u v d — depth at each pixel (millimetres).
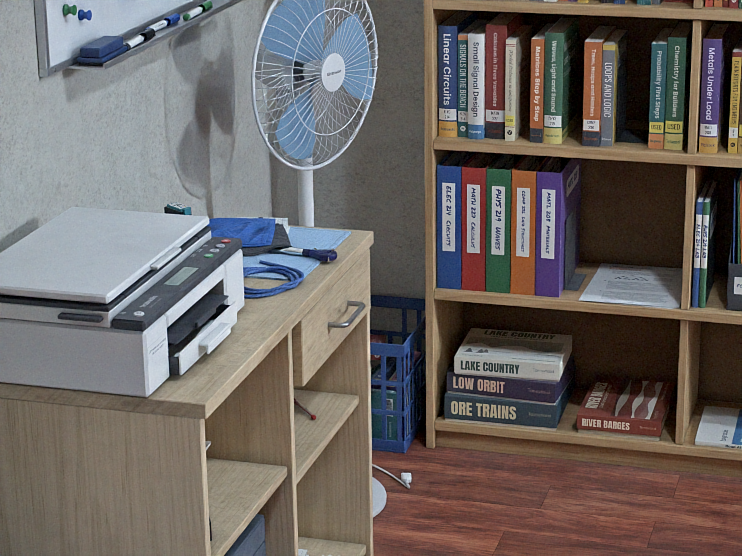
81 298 2745
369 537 3765
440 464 4309
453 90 4140
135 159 3593
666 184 4333
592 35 4074
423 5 4385
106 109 3443
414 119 4482
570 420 4368
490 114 4139
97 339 2757
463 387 4352
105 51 3255
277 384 3210
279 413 3227
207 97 3939
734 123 3986
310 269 3337
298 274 3311
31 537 2918
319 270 3344
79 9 3264
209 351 2900
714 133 3996
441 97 4153
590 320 4495
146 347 2742
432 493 4161
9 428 2864
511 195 4164
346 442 3711
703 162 3993
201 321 2912
